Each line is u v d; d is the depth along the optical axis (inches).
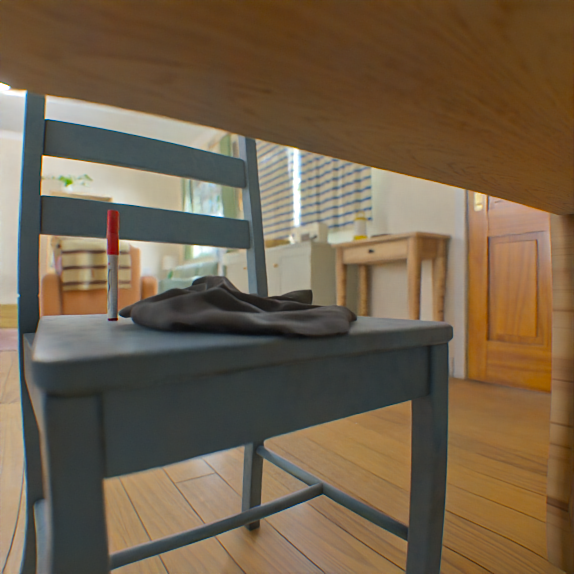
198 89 9.94
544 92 9.58
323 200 121.74
